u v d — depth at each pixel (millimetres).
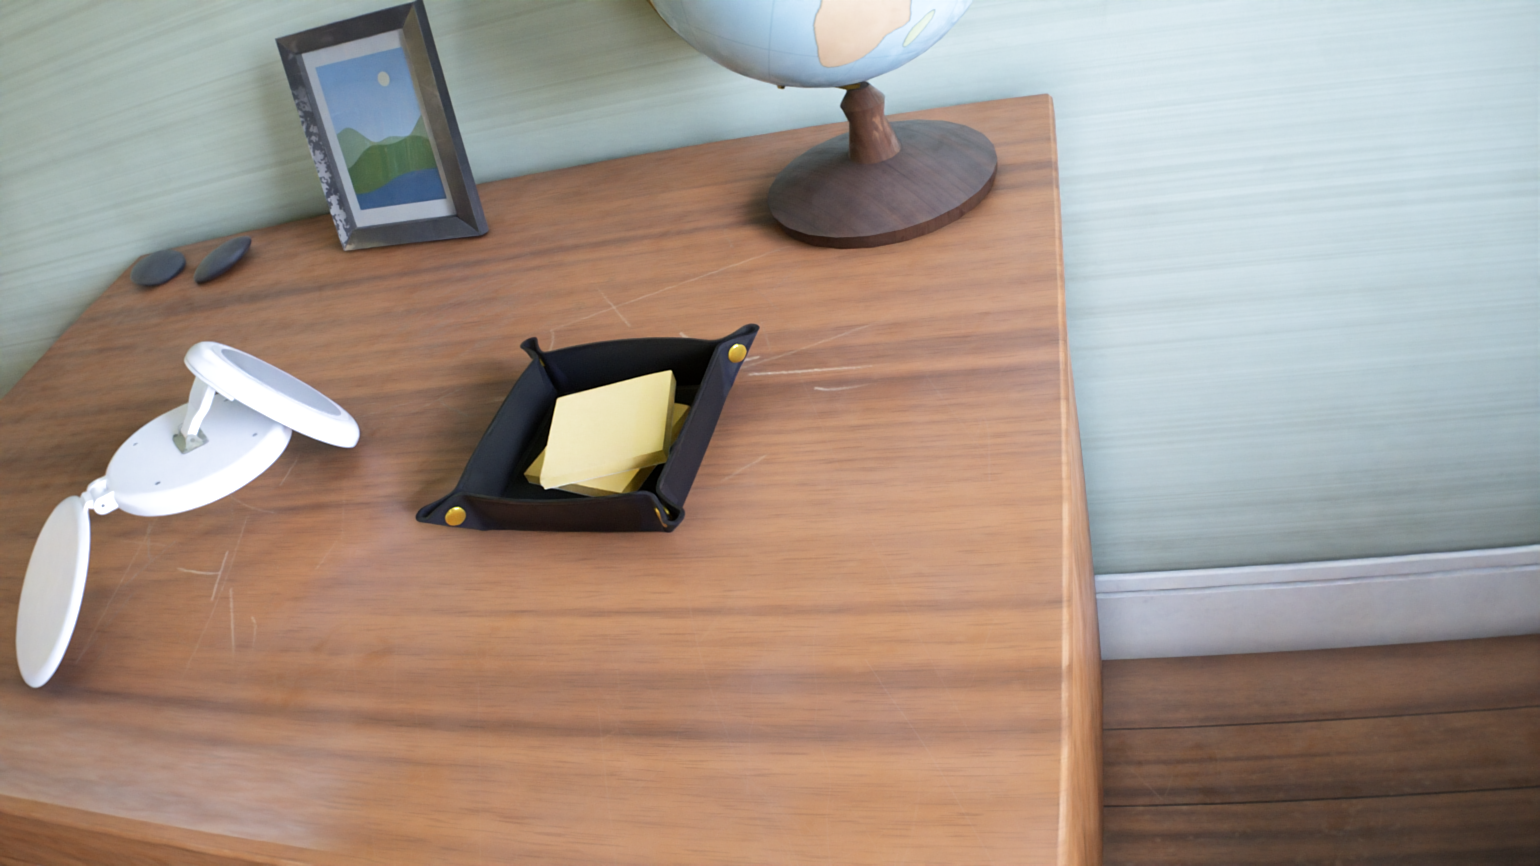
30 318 1357
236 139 1094
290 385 720
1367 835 1087
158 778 549
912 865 411
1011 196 767
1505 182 858
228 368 658
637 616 554
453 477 689
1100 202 963
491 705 533
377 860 476
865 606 520
